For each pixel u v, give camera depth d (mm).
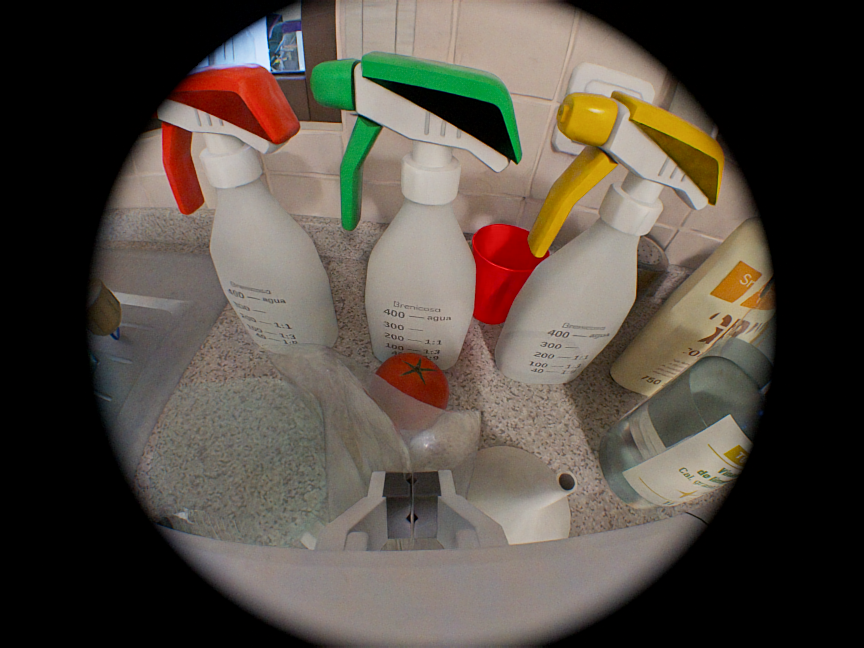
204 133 147
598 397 289
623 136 132
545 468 223
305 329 253
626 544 62
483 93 126
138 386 246
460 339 257
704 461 150
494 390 285
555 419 270
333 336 290
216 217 187
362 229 355
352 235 362
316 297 237
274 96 140
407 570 59
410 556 63
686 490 171
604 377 305
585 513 219
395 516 97
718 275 185
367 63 120
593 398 287
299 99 290
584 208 333
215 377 267
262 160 317
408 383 219
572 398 286
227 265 206
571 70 231
